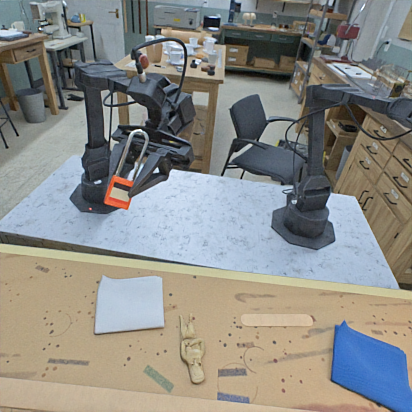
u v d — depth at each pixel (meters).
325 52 4.850
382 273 0.827
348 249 0.896
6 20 3.390
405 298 0.659
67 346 0.514
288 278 0.678
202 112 3.503
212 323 0.572
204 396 0.469
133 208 0.970
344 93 0.707
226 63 5.799
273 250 0.866
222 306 0.604
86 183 0.922
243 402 0.467
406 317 0.619
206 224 0.935
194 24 5.235
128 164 0.504
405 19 2.774
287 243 0.895
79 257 0.677
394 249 1.595
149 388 0.471
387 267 0.848
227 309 0.600
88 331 0.538
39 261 0.658
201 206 1.009
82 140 3.093
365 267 0.841
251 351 0.534
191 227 0.918
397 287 0.791
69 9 4.622
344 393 0.490
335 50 3.079
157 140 0.490
